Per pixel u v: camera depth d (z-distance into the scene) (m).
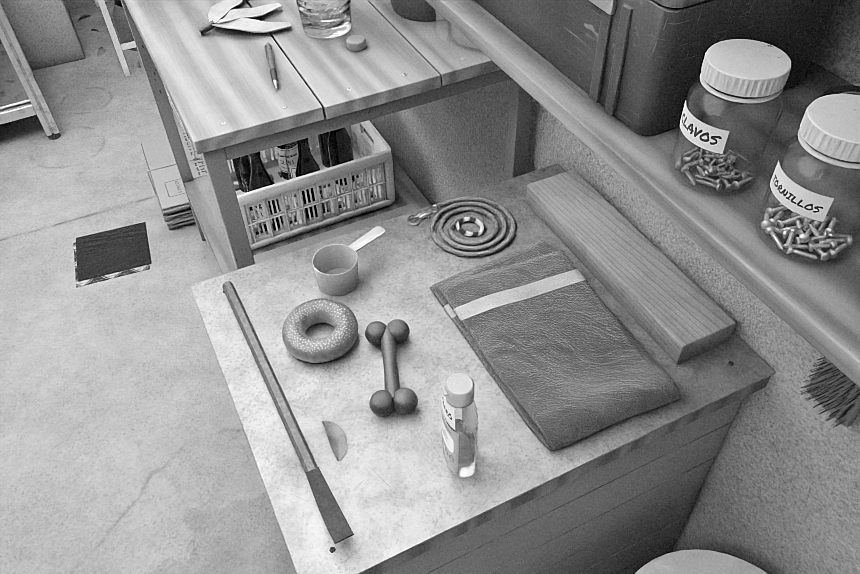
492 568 1.010
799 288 0.542
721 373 0.967
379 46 1.194
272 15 1.276
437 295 1.067
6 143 2.507
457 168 1.722
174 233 2.173
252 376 0.978
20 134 2.543
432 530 0.824
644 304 1.003
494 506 0.842
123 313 1.954
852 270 0.553
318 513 0.841
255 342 1.000
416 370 0.980
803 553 1.050
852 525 0.944
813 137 0.504
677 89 0.647
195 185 1.981
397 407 0.913
